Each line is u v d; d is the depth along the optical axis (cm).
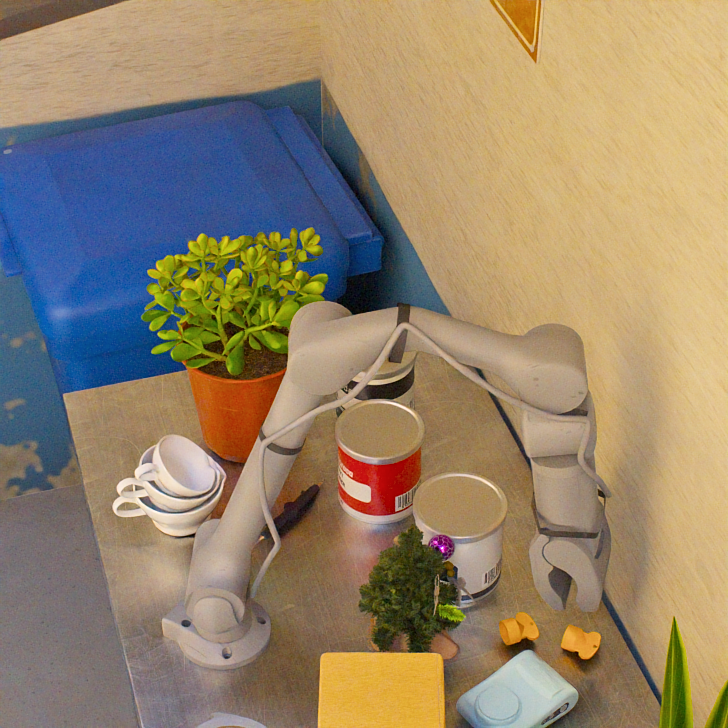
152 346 243.6
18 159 260.7
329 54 276.1
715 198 144.4
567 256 183.3
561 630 186.6
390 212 256.2
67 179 254.9
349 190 259.6
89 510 203.7
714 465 155.4
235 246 195.6
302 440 164.9
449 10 207.9
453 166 219.1
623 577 185.4
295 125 271.4
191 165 257.6
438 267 235.6
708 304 149.9
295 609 189.4
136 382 221.1
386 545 197.2
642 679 181.0
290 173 257.3
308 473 207.0
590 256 176.5
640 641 184.0
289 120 272.7
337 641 185.7
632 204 162.6
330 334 154.2
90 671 291.4
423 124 229.2
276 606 189.8
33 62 267.7
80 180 254.6
